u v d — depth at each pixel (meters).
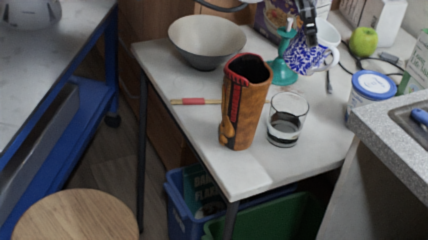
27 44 1.560
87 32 1.649
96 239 1.213
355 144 0.996
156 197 1.915
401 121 0.918
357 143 0.990
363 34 1.372
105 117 2.150
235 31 1.292
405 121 0.922
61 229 1.224
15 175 1.502
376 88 1.103
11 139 1.249
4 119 1.296
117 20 1.885
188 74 1.257
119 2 2.024
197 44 1.313
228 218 1.058
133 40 1.967
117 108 2.127
